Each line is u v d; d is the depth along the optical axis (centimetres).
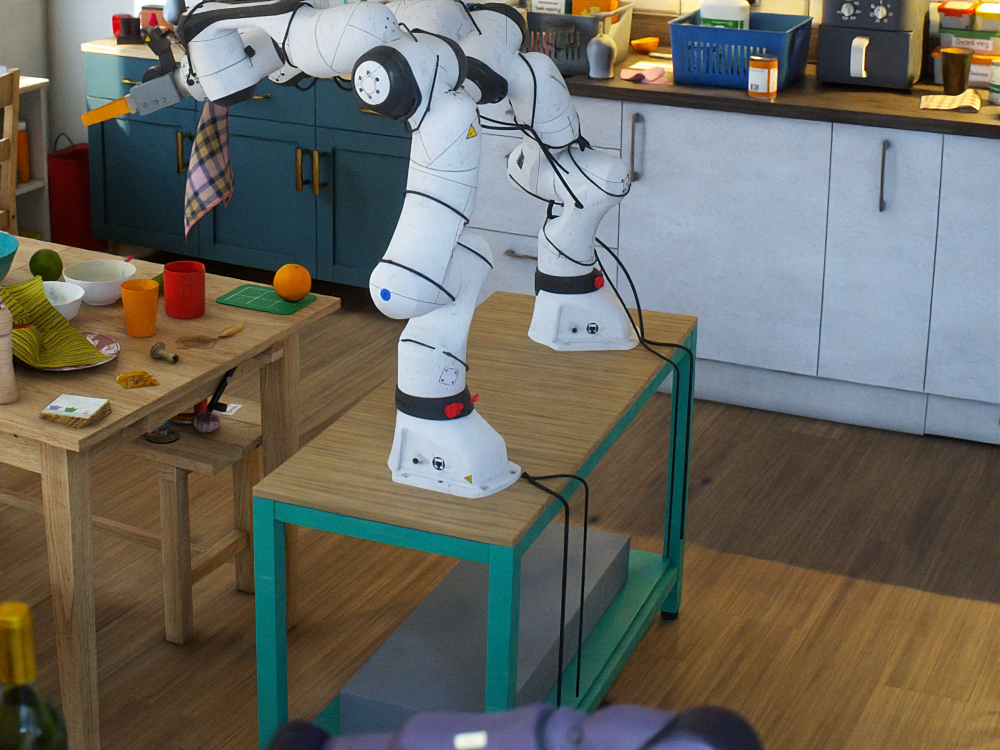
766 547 390.2
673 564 356.0
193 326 334.6
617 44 504.2
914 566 375.8
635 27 533.7
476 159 269.0
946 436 445.6
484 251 279.8
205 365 313.7
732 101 457.1
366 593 375.2
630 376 318.2
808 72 489.5
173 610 352.5
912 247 438.1
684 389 349.6
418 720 111.9
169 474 347.3
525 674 294.1
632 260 481.4
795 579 373.6
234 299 349.8
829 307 452.4
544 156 327.8
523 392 312.0
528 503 265.6
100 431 284.4
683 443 351.3
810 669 334.5
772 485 423.9
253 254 573.0
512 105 324.0
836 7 465.9
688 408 333.5
